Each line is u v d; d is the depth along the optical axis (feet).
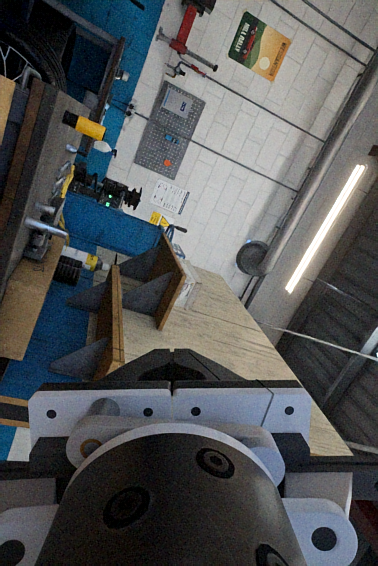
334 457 0.357
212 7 11.334
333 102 13.792
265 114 13.477
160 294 4.572
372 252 15.098
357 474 0.340
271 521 0.217
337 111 13.970
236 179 14.251
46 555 0.211
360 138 14.578
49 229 2.251
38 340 3.238
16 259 2.440
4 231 2.089
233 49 12.408
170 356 0.577
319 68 13.209
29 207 2.210
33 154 1.954
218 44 12.270
